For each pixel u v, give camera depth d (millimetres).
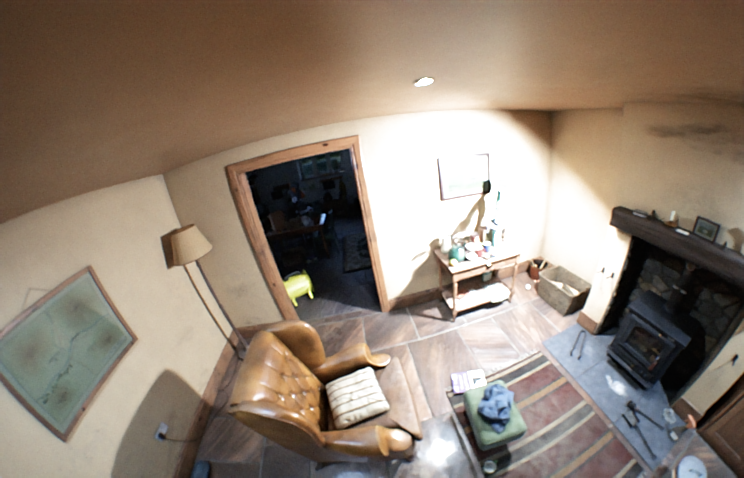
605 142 1634
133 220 1250
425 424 1443
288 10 255
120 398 744
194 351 1656
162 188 1632
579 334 1816
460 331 2286
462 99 1424
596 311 1731
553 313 2199
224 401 1657
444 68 708
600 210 1889
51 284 501
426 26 387
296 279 3050
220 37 260
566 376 1496
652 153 994
